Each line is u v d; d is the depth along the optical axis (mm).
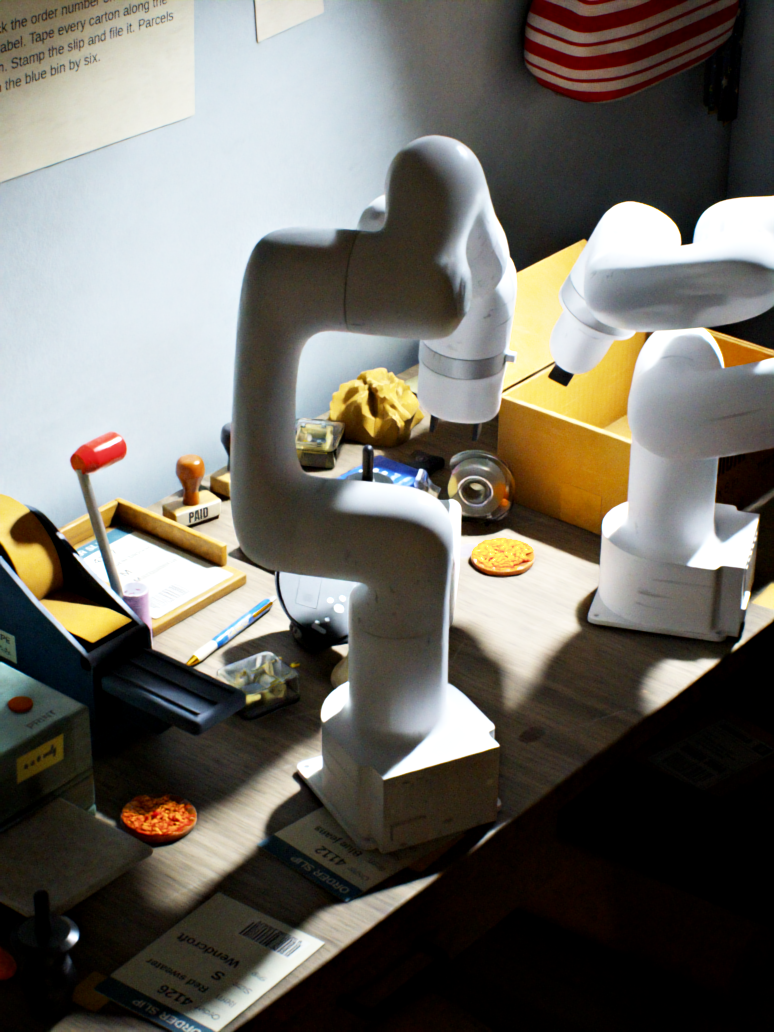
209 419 2518
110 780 2033
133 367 2398
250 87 2400
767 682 3441
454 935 2033
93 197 2275
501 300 2057
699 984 2789
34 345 2277
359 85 2535
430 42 2608
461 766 1939
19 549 2083
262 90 2416
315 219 2550
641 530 2228
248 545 1902
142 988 1796
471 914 2044
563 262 2582
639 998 2817
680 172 3111
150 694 2018
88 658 2038
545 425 2392
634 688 2160
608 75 2672
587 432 2360
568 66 2656
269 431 1874
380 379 2576
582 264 2133
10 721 1901
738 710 3492
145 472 2464
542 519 2430
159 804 1987
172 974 1810
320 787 2015
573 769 2050
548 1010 2799
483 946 2902
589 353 2162
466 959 2881
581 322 2143
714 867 3100
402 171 1850
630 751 2117
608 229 2101
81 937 1850
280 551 1892
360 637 1921
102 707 2094
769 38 3088
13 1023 1761
